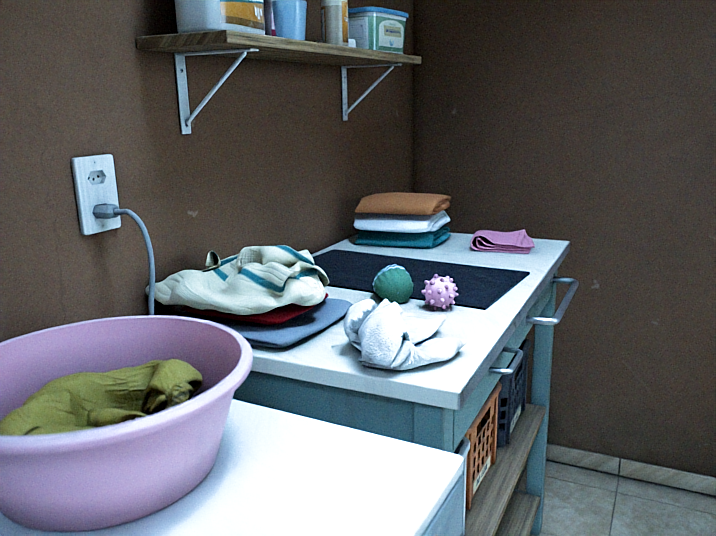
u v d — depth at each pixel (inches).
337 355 38.00
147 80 42.22
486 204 84.17
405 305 46.90
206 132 48.03
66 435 21.96
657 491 81.75
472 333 41.05
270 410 34.37
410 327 39.49
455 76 81.86
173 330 33.72
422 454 29.79
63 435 21.97
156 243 44.38
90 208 38.55
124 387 31.40
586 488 82.68
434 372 35.35
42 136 35.58
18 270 35.03
